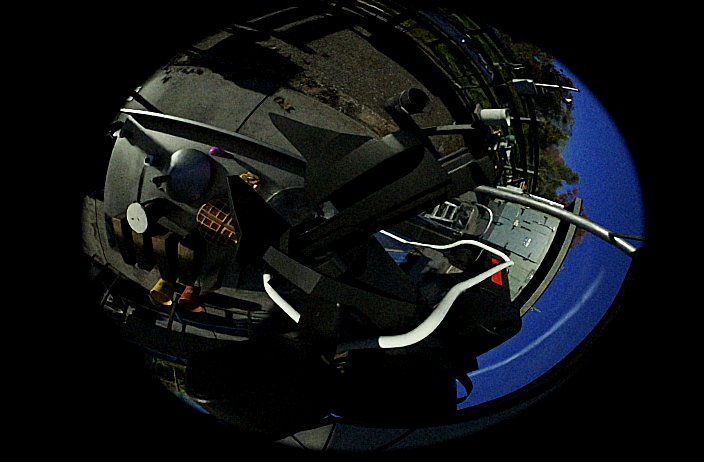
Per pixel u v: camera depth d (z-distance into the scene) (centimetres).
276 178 36.3
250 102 60.6
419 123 139.1
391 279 6.9
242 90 49.5
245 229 8.7
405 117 127.7
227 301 120.6
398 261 65.9
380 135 128.1
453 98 139.0
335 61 61.8
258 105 65.9
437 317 6.1
